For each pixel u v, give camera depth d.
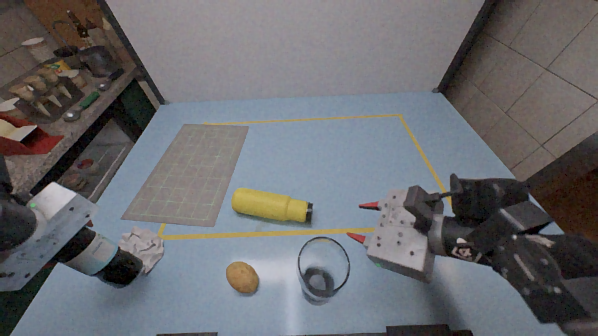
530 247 0.185
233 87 0.984
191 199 0.671
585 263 0.167
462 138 0.811
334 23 0.791
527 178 0.854
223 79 0.953
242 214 0.635
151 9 0.743
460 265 0.524
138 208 0.656
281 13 0.762
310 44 0.847
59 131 0.786
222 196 0.674
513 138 0.901
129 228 0.618
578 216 1.437
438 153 0.765
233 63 0.898
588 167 0.725
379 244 0.324
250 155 0.791
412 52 0.882
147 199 0.676
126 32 0.797
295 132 0.866
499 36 0.943
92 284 0.525
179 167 0.760
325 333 0.448
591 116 0.663
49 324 0.475
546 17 0.768
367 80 0.975
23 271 0.285
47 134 0.752
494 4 0.838
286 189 0.687
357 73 0.947
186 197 0.676
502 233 0.222
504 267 0.209
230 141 0.839
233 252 0.563
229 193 0.685
